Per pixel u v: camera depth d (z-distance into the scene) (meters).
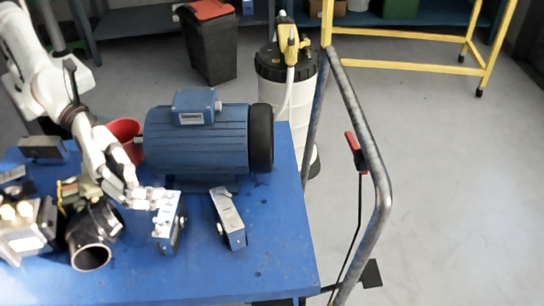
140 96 2.432
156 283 0.734
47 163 0.951
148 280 0.738
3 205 0.725
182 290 0.726
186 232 0.823
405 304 1.477
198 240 0.809
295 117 1.710
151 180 0.925
